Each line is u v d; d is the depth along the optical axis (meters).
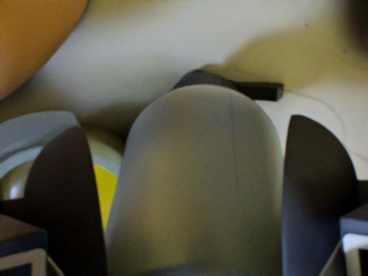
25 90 0.247
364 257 0.086
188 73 0.235
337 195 0.105
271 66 0.235
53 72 0.242
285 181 0.103
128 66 0.239
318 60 0.233
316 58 0.233
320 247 0.103
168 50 0.235
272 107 0.244
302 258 0.103
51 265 0.092
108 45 0.235
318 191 0.104
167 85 0.242
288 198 0.102
